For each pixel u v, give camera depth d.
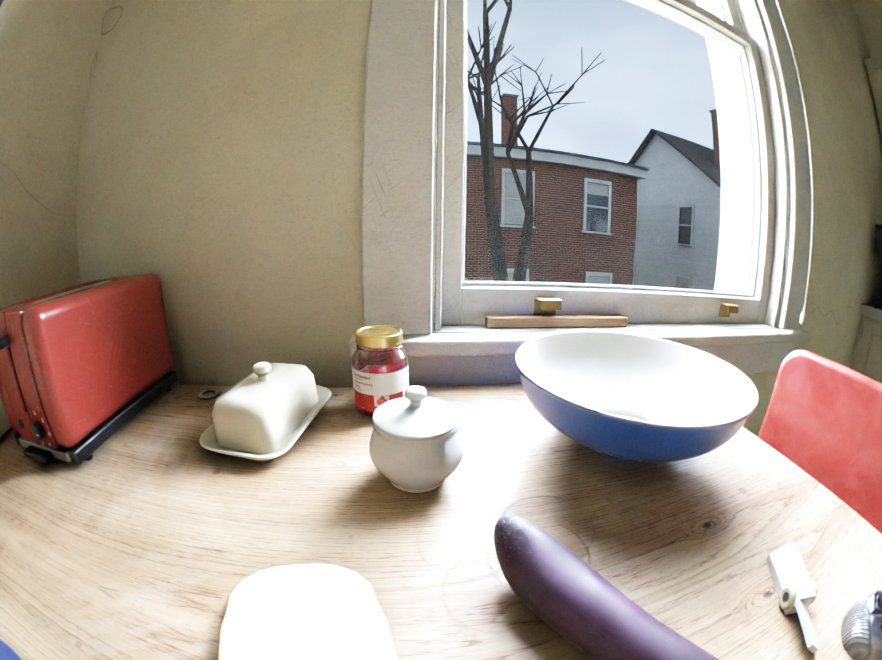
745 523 0.224
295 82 0.454
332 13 0.423
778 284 0.654
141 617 0.136
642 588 0.192
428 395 0.521
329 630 0.162
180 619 0.148
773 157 0.595
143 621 0.133
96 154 0.424
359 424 0.435
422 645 0.166
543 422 0.444
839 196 0.596
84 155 0.418
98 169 0.434
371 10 0.416
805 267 0.620
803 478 0.252
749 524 0.221
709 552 0.206
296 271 0.538
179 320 0.536
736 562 0.186
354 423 0.437
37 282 0.362
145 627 0.130
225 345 0.557
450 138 0.547
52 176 0.356
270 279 0.537
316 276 0.544
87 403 0.287
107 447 0.311
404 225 0.520
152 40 0.377
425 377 0.588
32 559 0.122
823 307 0.689
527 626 0.178
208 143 0.463
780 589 0.139
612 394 0.462
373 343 0.428
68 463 0.259
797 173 0.548
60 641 0.077
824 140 0.543
